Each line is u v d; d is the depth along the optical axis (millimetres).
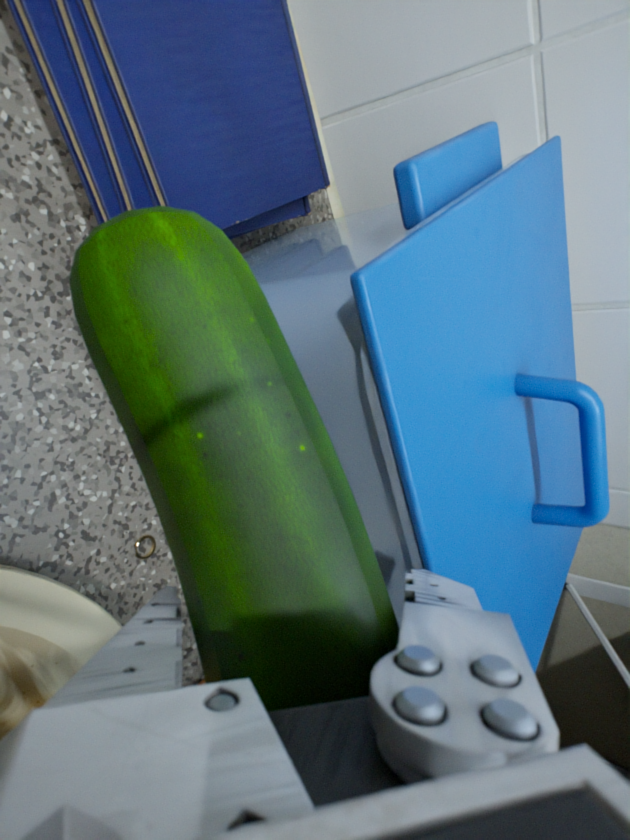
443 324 189
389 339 160
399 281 163
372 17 332
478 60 314
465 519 216
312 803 58
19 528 244
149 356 100
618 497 421
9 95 231
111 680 85
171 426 102
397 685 67
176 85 246
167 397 101
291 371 113
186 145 252
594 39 282
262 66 287
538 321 278
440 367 189
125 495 286
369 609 110
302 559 105
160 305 98
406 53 332
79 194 257
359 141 378
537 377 250
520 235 248
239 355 103
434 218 184
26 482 245
